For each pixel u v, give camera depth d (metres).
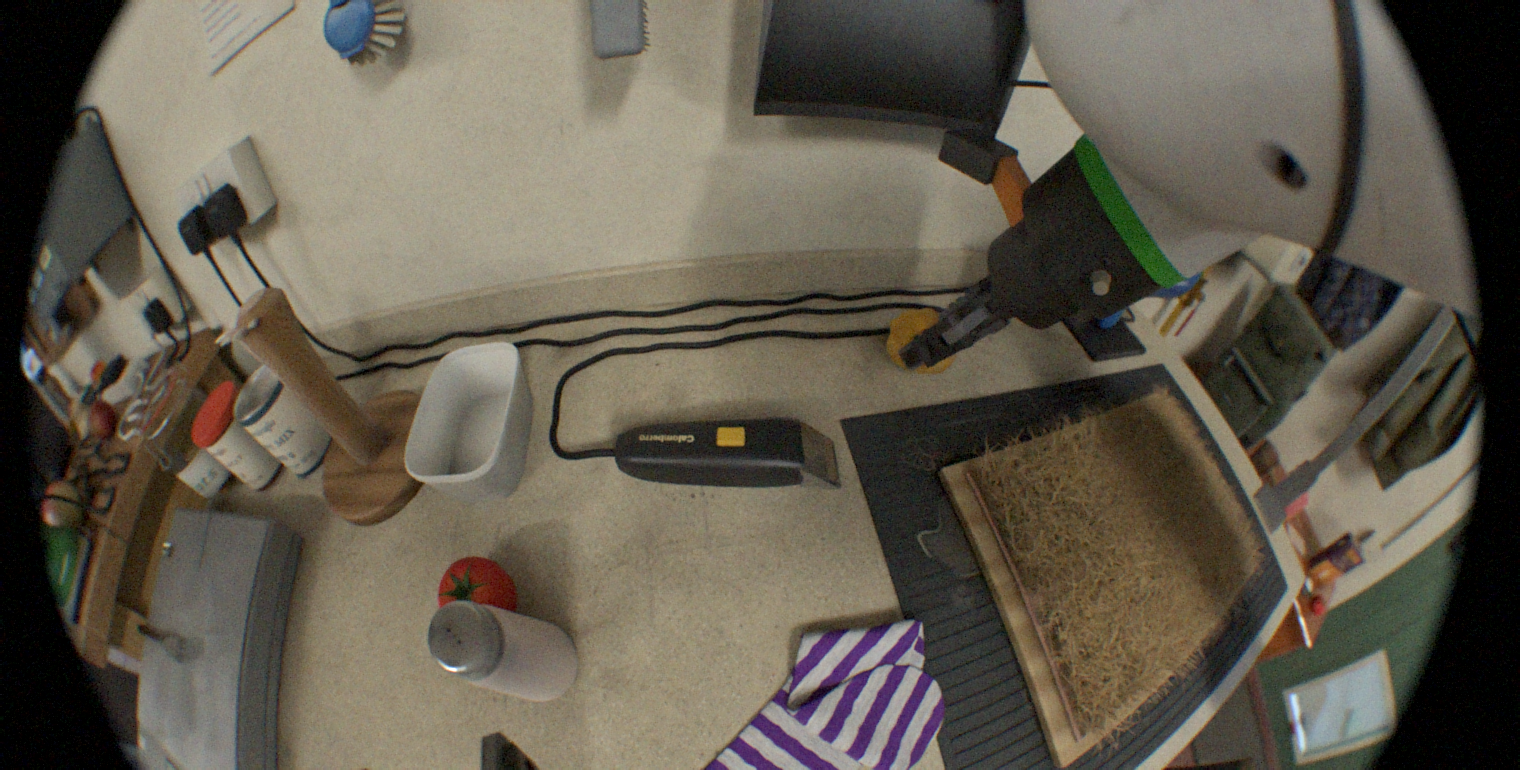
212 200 0.163
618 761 0.189
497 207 0.351
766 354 0.420
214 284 0.259
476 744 0.178
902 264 0.478
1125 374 0.419
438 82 0.244
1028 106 0.346
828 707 0.210
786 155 0.375
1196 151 0.052
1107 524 0.272
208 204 0.162
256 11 0.101
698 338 0.432
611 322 0.445
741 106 0.331
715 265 0.440
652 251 0.430
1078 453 0.320
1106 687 0.180
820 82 0.285
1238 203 0.052
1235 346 0.710
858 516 0.311
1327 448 0.201
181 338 0.272
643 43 0.213
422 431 0.288
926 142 0.377
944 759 0.187
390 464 0.292
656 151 0.349
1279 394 0.553
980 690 0.216
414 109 0.253
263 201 0.224
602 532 0.295
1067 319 0.471
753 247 0.449
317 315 0.364
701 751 0.198
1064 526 0.261
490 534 0.284
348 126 0.235
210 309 0.277
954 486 0.310
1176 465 0.291
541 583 0.264
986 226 0.470
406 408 0.334
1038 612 0.232
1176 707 0.168
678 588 0.271
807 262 0.457
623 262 0.433
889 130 0.365
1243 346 0.677
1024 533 0.264
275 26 0.126
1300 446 0.589
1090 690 0.181
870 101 0.299
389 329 0.399
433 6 0.194
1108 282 0.176
